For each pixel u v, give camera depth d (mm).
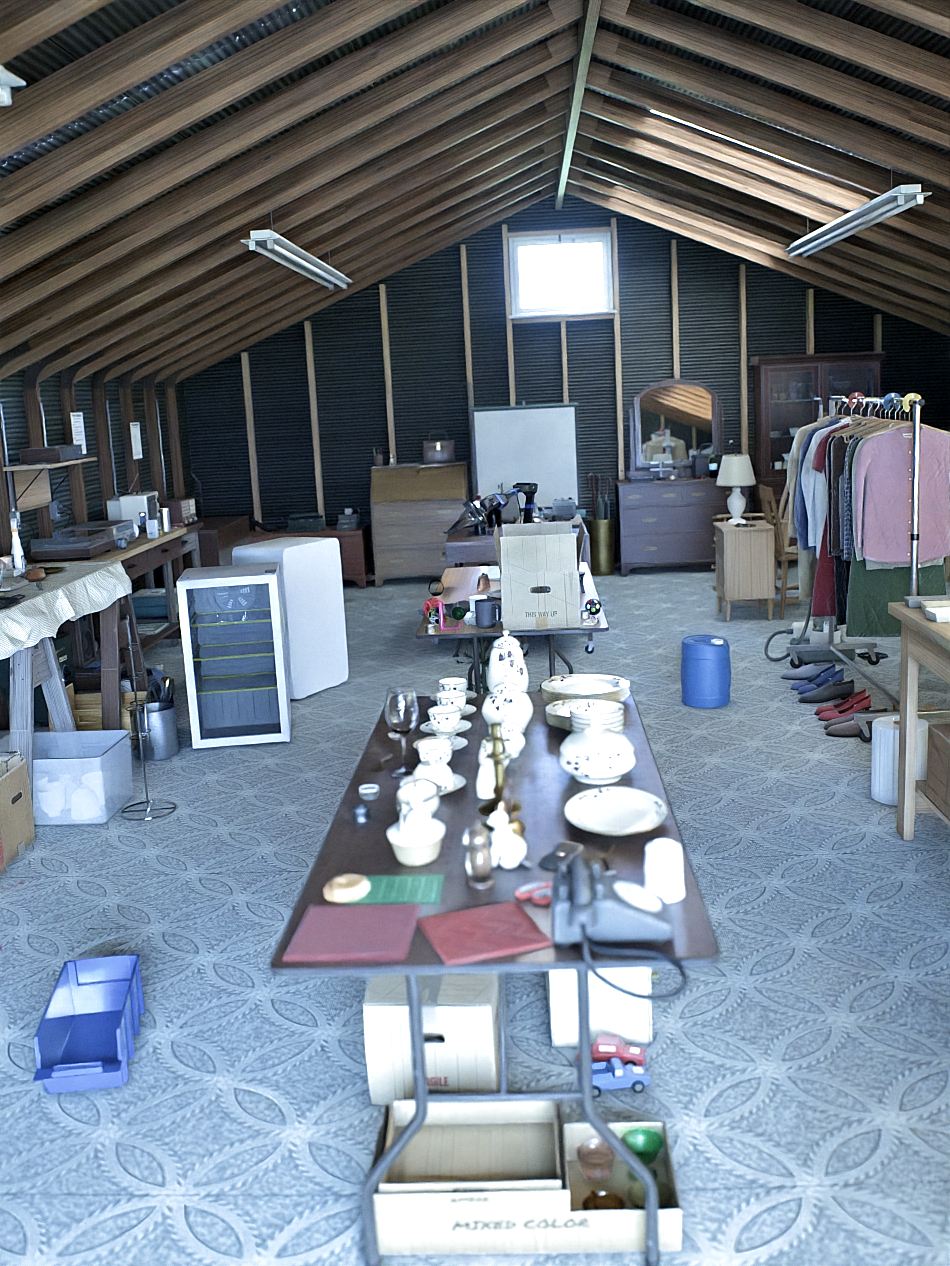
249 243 5786
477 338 10866
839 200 7016
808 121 5806
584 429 10977
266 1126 2822
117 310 6756
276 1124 2828
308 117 5290
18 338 6209
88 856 4619
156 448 9961
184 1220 2496
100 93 3629
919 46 4601
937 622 3912
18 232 4913
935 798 4111
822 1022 3145
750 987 3354
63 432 8137
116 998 3399
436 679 7203
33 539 7585
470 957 2018
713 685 6209
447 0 4629
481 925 2137
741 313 10618
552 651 4901
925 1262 2250
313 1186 2592
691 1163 2600
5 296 5569
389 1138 2511
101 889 4292
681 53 5727
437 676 7278
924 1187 2466
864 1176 2516
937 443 5324
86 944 3848
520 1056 3071
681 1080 2921
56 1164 2704
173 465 10596
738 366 10802
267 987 3508
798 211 7615
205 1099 2945
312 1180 2613
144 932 3919
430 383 10969
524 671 3596
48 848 4724
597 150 8179
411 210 8320
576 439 10524
